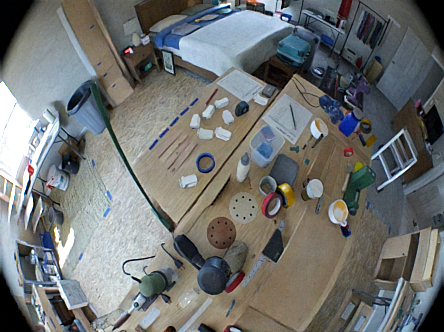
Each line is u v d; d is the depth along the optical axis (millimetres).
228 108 920
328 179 652
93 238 1354
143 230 1419
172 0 1813
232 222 623
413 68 999
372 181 508
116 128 1940
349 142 725
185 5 2088
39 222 1274
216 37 1548
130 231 1411
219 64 1491
